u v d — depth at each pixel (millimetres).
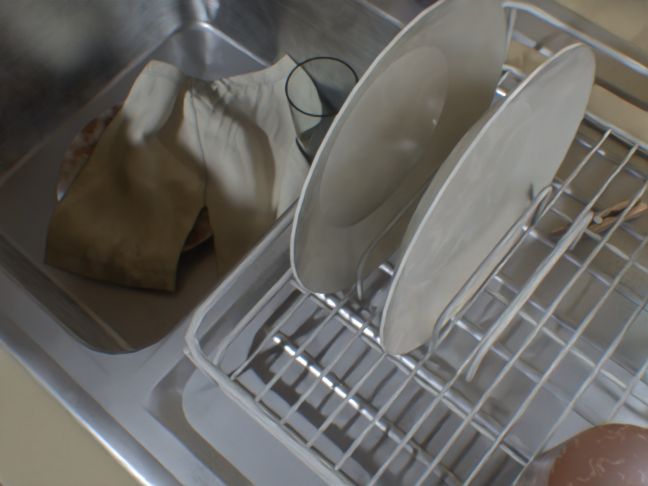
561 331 488
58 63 736
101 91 800
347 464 459
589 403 467
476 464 454
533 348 484
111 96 799
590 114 537
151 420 471
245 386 484
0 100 706
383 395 476
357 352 489
